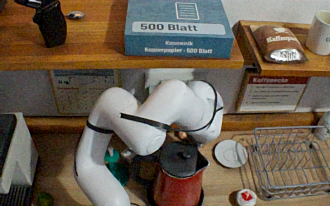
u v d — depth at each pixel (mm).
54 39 614
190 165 823
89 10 737
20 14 717
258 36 812
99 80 991
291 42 763
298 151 1123
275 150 1146
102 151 731
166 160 831
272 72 749
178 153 846
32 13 721
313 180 1057
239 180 1050
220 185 1034
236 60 627
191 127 681
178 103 585
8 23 688
